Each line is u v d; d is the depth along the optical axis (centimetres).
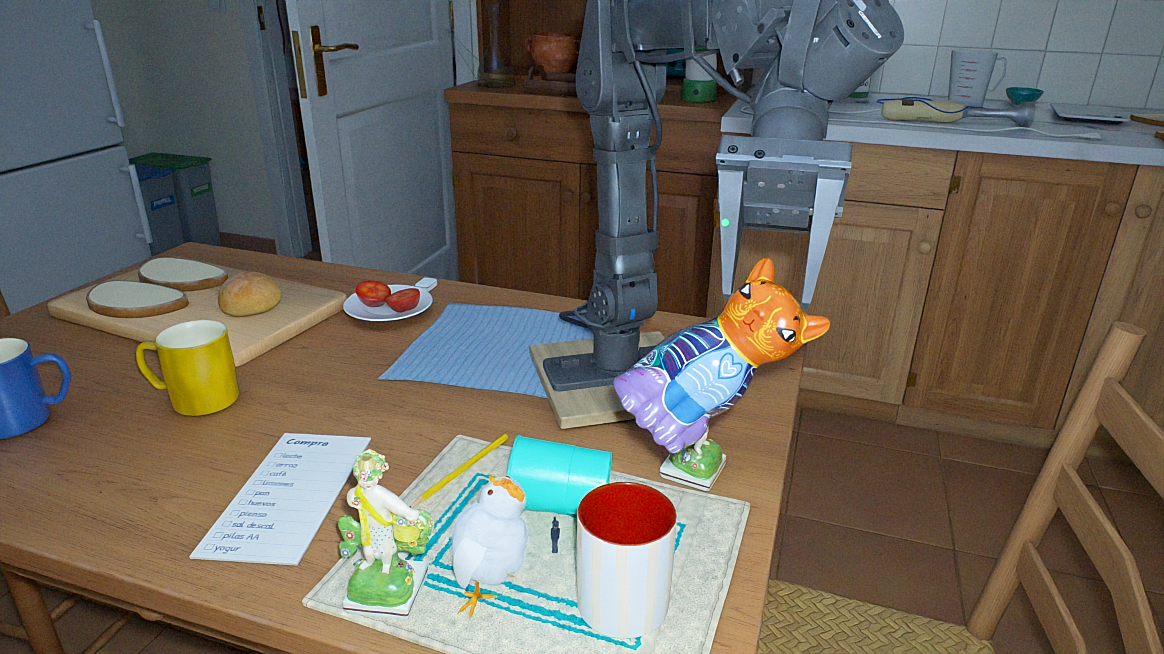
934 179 198.9
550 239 254.8
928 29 238.0
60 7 242.8
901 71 245.0
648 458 88.7
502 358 109.9
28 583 119.3
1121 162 182.2
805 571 178.3
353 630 65.5
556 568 72.0
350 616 66.3
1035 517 95.5
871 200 205.9
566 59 260.2
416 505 79.9
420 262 292.1
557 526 72.7
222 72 326.6
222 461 86.9
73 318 117.8
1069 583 176.2
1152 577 178.3
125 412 95.8
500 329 118.5
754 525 78.5
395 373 105.4
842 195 60.7
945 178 198.0
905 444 226.0
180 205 338.3
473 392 101.5
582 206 246.1
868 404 236.1
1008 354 211.0
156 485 82.9
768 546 75.7
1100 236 192.2
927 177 199.3
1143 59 224.0
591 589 63.6
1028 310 204.7
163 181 322.2
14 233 239.4
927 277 209.4
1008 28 231.4
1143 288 194.2
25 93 236.3
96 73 257.6
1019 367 211.5
